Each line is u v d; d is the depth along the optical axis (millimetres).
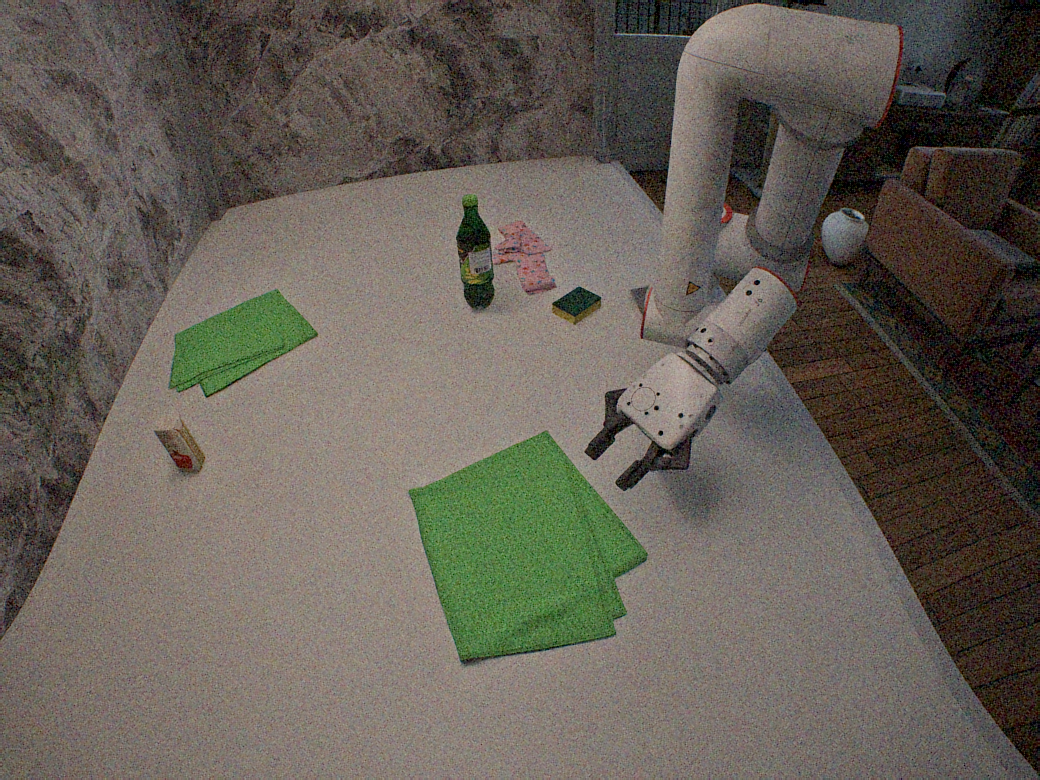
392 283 1144
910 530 1528
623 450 803
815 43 441
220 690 541
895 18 2896
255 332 1023
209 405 897
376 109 1430
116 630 583
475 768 495
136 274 1035
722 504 727
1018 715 1095
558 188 1463
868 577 624
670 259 699
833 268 2662
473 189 1477
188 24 1120
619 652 588
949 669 520
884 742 471
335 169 1532
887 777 447
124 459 806
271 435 843
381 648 596
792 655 563
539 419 853
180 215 1265
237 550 688
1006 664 1179
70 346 784
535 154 1620
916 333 2256
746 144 3499
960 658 1204
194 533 705
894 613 581
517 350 972
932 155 1932
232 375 942
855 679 529
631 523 714
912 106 2956
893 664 534
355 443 828
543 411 865
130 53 978
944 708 488
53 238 746
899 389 1998
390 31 1276
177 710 516
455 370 940
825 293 2490
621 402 685
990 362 2097
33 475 658
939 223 1866
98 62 873
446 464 795
